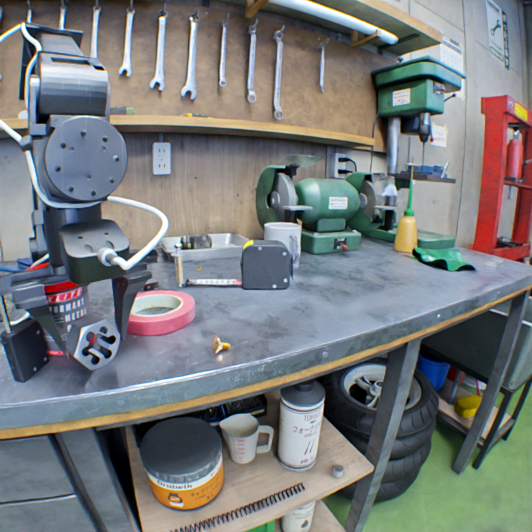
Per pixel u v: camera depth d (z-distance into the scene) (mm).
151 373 300
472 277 654
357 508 651
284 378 362
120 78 696
